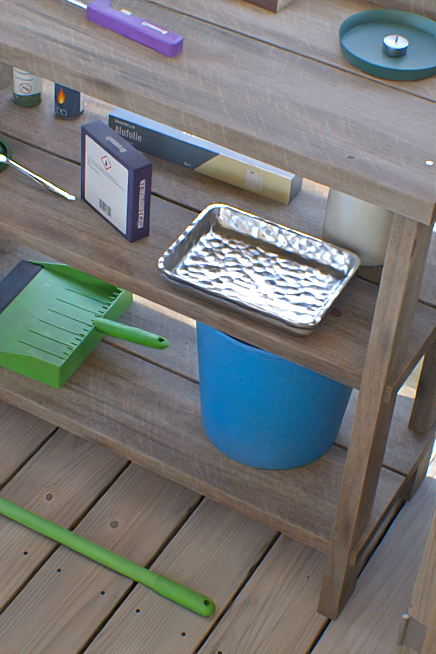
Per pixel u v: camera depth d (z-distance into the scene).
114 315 2.343
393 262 1.686
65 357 2.282
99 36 1.796
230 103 1.704
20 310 2.358
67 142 2.160
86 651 2.063
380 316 1.744
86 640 2.079
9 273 2.431
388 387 1.813
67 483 2.299
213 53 1.785
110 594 2.142
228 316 1.891
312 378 1.988
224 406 2.075
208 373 2.067
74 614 2.110
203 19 1.848
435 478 2.368
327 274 1.954
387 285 1.711
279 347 1.870
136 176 1.916
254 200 2.086
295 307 1.897
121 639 2.083
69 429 2.201
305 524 2.065
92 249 1.974
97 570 2.174
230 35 1.821
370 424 1.859
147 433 2.177
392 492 2.124
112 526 2.240
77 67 1.738
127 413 2.205
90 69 1.737
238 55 1.786
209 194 2.089
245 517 2.274
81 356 2.269
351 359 1.846
